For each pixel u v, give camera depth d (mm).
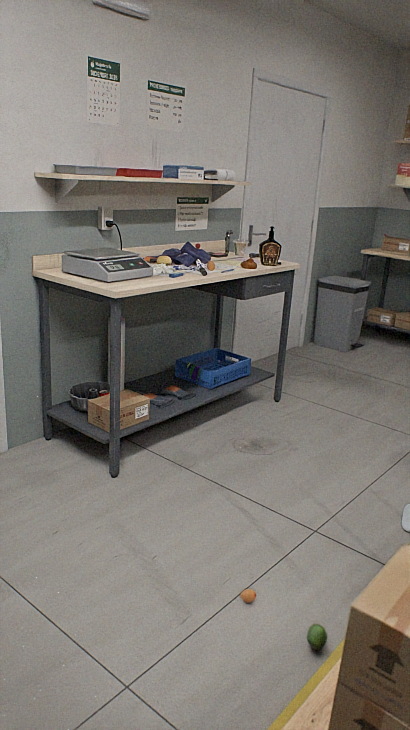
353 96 4714
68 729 1506
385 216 5543
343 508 2622
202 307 3891
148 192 3257
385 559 2282
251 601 1992
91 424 2890
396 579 1301
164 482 2746
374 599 1234
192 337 3890
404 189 5183
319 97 4339
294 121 4169
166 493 2654
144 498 2603
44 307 2843
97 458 2929
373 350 5097
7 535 2281
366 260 5158
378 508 2638
